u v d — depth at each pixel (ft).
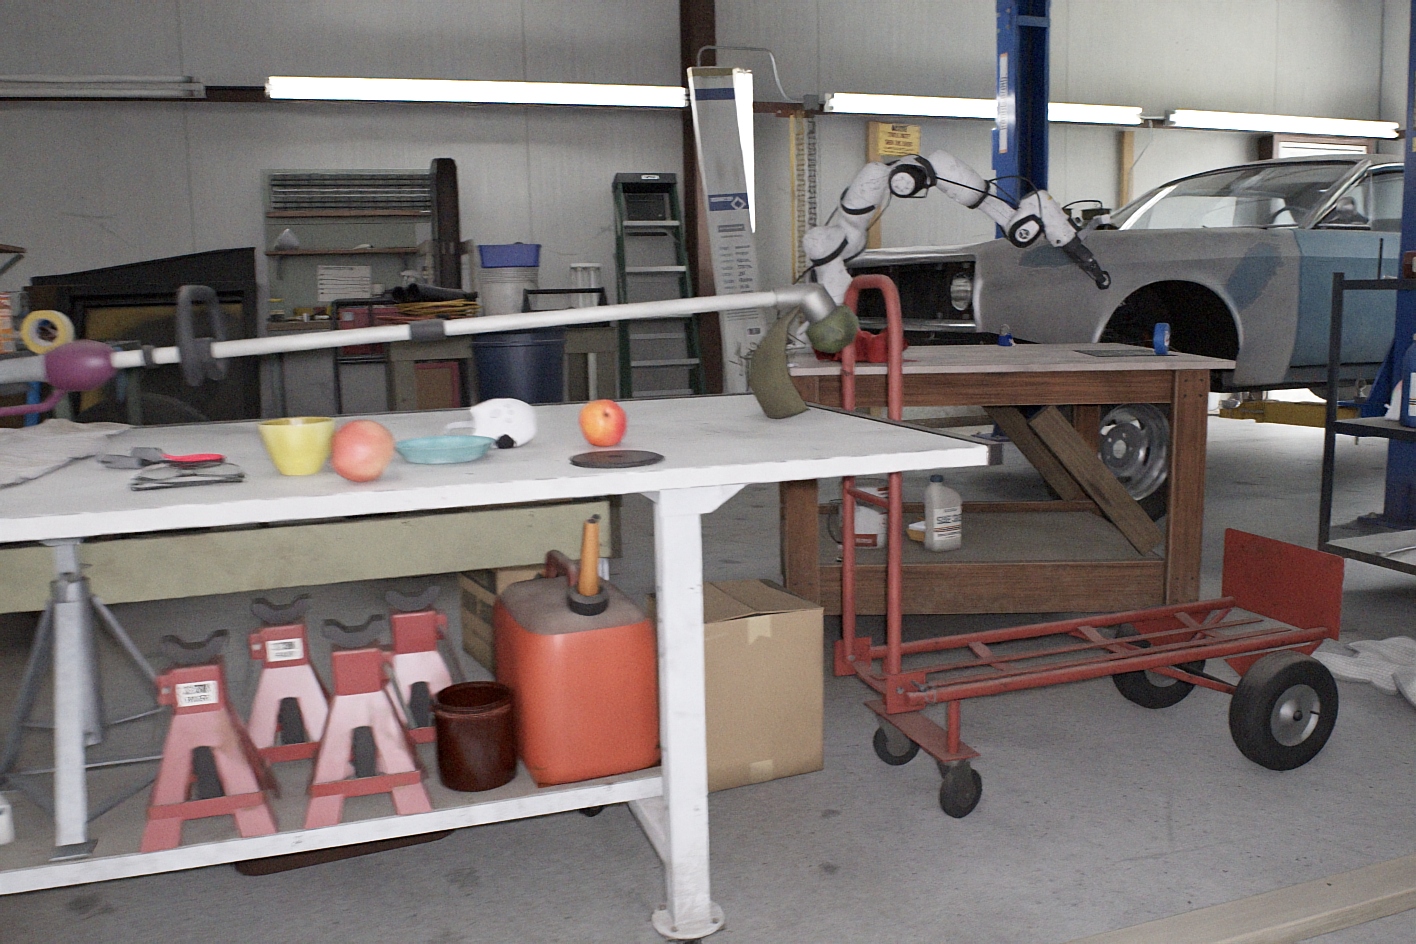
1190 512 9.629
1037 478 19.231
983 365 9.482
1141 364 9.416
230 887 6.284
